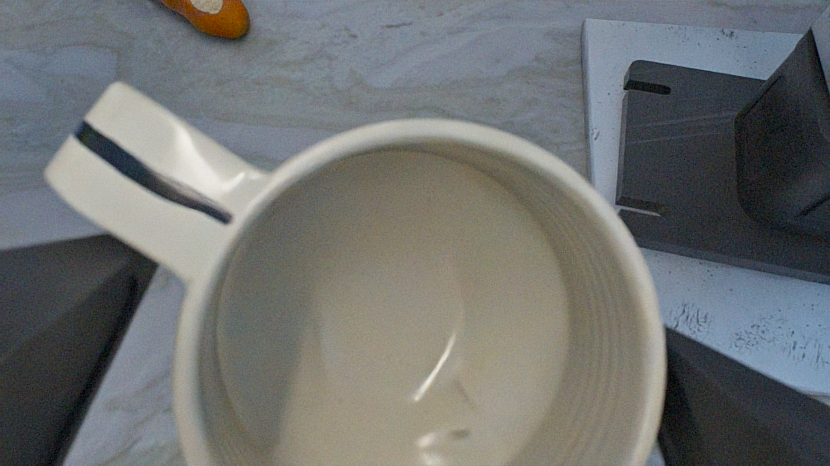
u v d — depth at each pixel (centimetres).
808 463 6.5
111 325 7.6
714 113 31.2
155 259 7.7
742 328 26.6
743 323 26.7
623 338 9.7
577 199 8.8
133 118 7.8
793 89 25.5
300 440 12.8
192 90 34.8
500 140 8.5
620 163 30.3
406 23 37.4
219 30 35.3
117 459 25.0
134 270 7.9
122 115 7.8
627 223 28.1
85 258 7.3
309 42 36.6
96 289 6.6
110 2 38.3
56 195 31.3
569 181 8.6
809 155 23.6
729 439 7.7
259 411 12.5
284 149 32.7
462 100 34.3
